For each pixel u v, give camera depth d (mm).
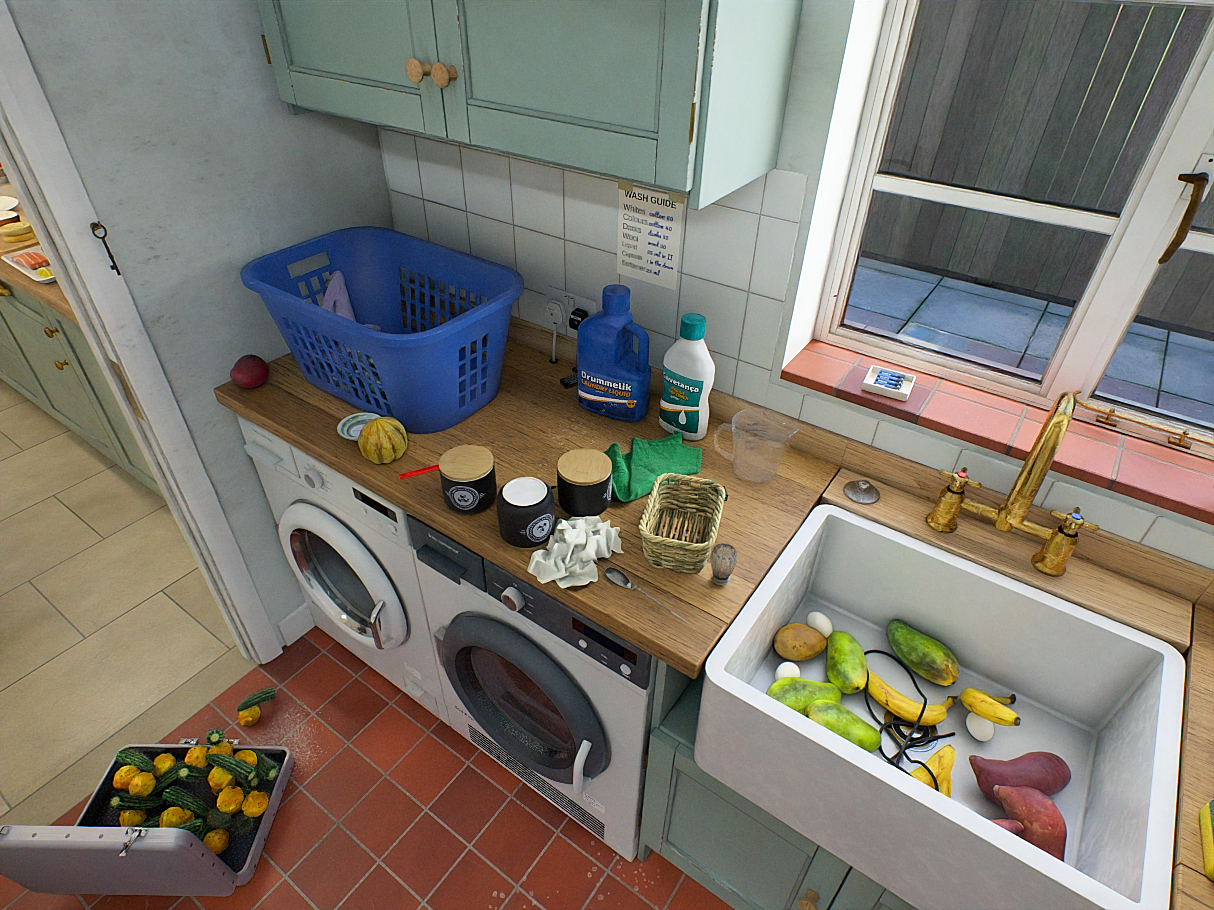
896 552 1298
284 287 1629
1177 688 1047
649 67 975
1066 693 1233
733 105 1023
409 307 1771
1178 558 1155
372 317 1822
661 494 1303
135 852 1365
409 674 1923
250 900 1619
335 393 1609
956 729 1237
